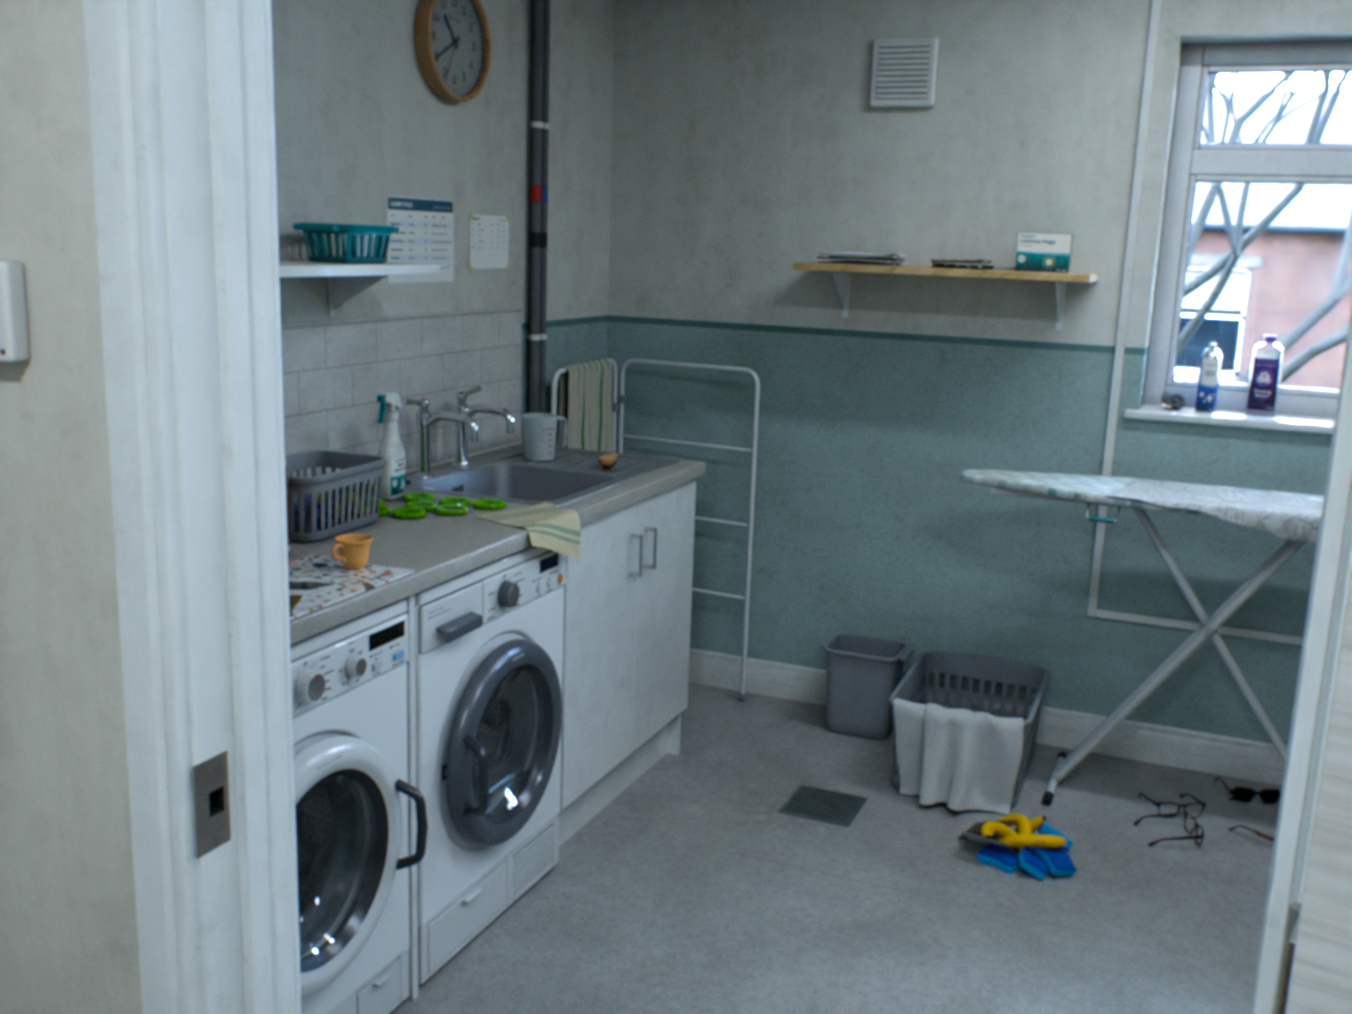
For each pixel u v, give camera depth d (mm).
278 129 2830
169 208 1035
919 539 4152
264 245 1140
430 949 2658
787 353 4212
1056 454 3936
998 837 3320
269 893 1250
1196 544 3826
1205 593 3841
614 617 3316
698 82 4163
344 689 2271
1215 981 2792
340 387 3117
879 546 4209
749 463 4334
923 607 4188
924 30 3862
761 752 3953
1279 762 3832
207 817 1156
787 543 4333
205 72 1053
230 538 1134
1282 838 833
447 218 3470
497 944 2838
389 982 2528
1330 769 705
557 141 3978
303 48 2874
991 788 3573
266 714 1216
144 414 1066
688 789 3670
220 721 1158
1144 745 3977
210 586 1127
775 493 4317
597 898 3049
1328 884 715
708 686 4519
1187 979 2796
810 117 4043
